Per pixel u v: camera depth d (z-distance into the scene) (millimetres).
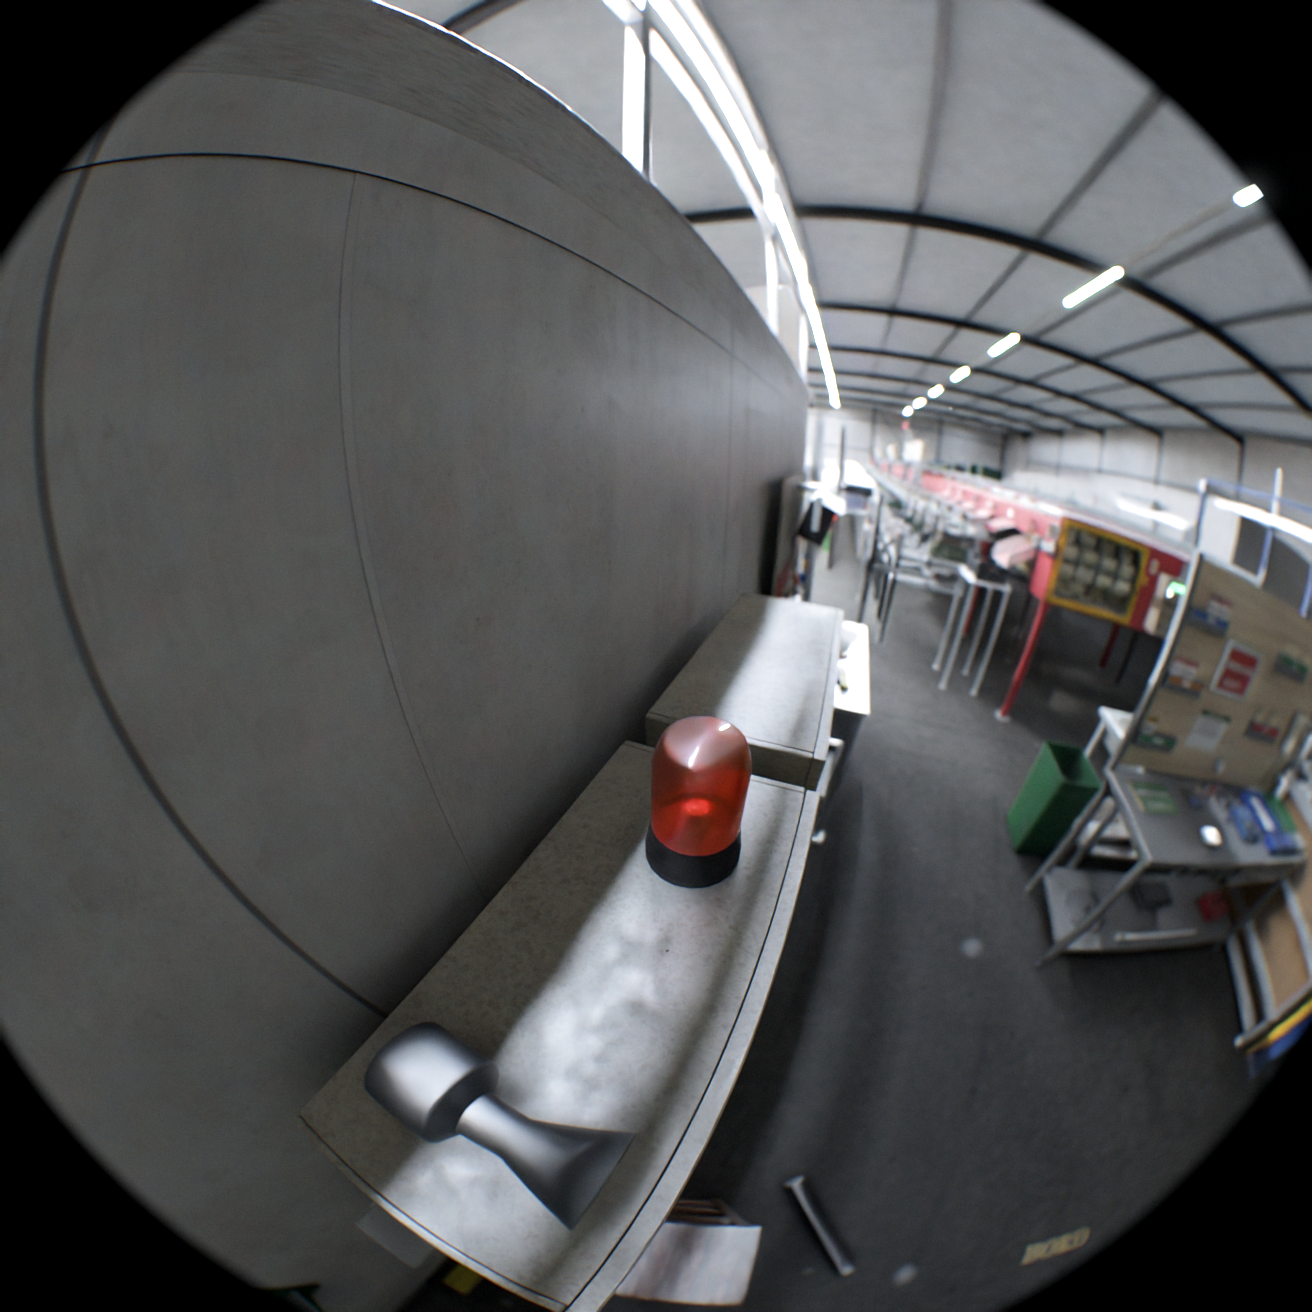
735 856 387
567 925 338
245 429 151
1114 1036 581
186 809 145
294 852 220
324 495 214
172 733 139
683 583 871
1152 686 964
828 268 5873
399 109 100
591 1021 255
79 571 77
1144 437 7701
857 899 1757
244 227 83
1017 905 1488
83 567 79
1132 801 974
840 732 1814
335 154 94
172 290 69
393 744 306
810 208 3648
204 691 160
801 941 1593
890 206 3201
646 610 726
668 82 1543
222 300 101
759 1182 630
